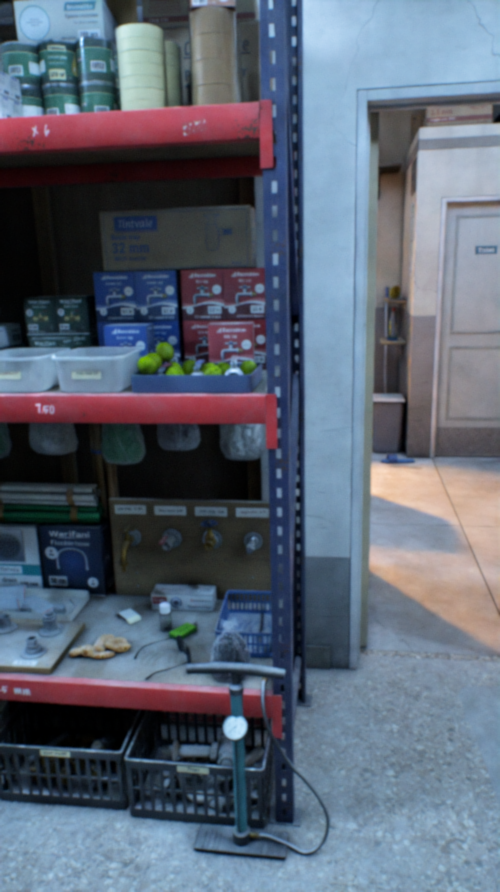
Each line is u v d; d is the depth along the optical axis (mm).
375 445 5588
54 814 1938
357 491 2400
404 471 5083
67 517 2292
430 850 1786
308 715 2336
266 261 1479
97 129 1452
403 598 3141
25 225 2372
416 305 5115
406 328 5649
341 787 2009
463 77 2008
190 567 2279
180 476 2544
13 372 1660
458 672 2560
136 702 1837
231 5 1393
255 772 1814
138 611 2233
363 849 1794
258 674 1657
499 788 1990
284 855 1766
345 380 2300
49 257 2361
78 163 1993
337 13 2010
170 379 1604
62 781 1997
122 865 1765
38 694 1877
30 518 2326
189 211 1877
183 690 1807
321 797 1973
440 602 3094
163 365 1717
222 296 1920
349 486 2399
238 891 1683
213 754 1976
